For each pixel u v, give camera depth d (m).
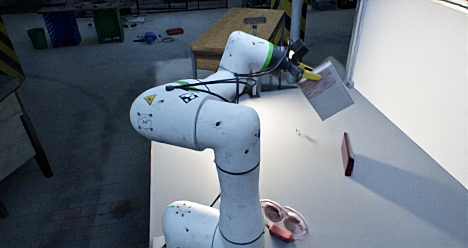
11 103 2.233
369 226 1.227
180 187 1.415
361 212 1.284
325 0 6.843
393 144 1.644
